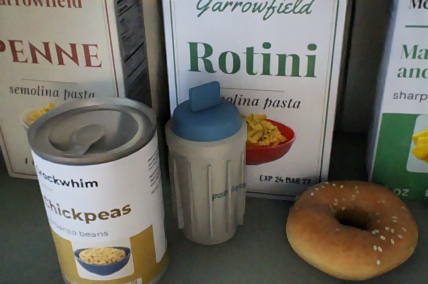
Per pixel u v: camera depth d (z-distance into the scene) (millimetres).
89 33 358
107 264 309
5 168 463
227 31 344
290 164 390
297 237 337
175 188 346
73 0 348
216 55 355
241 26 341
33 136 296
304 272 342
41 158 280
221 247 366
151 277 332
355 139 489
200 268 348
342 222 385
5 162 442
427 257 351
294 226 341
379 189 361
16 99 403
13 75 391
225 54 353
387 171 393
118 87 376
